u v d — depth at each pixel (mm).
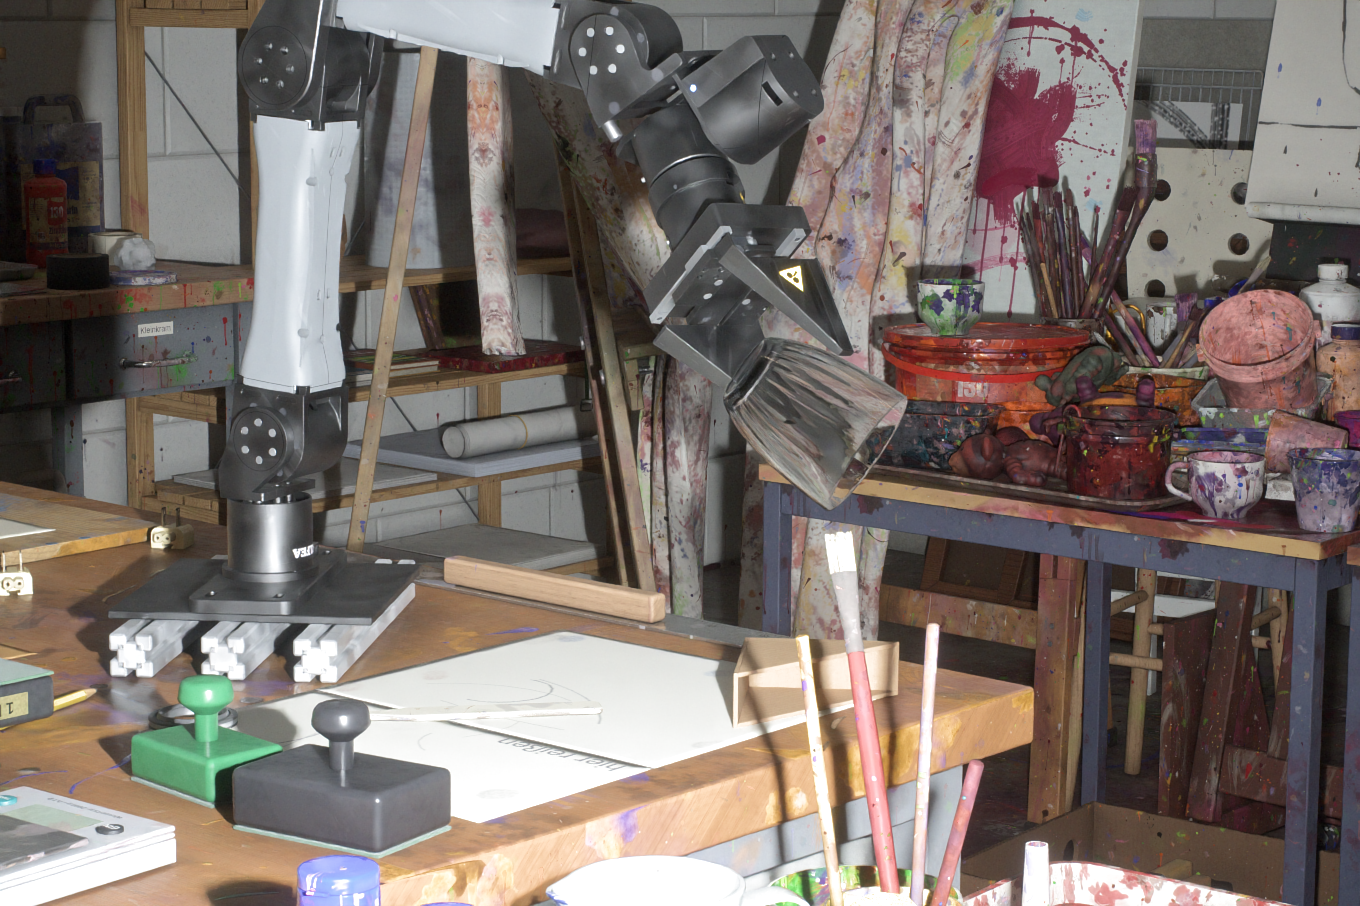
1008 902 1822
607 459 4464
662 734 1828
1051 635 4529
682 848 1702
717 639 2082
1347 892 3141
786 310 1803
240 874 1537
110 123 5250
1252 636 4778
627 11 1868
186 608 2019
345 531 5787
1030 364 3691
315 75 1972
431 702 1906
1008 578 6131
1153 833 3806
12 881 1463
